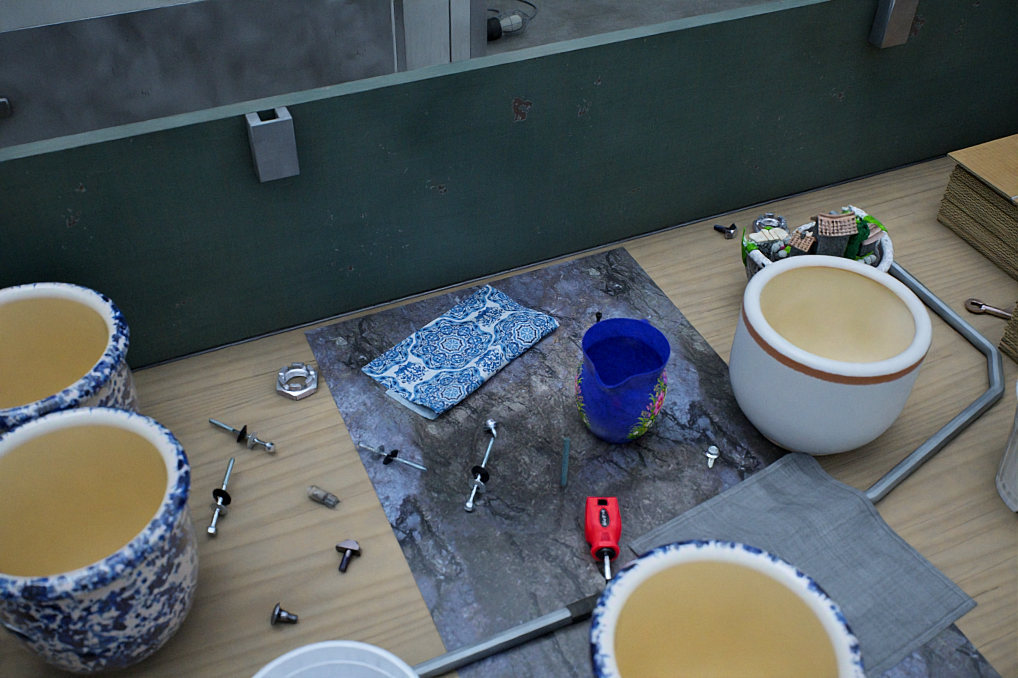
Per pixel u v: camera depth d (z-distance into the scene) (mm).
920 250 1404
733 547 788
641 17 3187
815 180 1497
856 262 1109
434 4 2494
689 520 1045
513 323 1242
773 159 1430
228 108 1058
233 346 1234
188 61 2231
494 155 1220
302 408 1158
